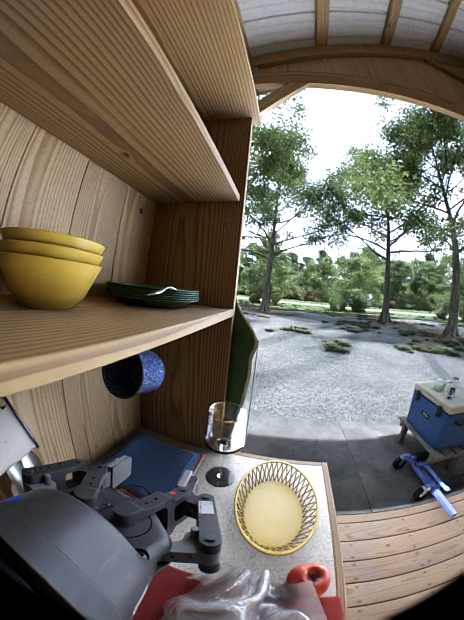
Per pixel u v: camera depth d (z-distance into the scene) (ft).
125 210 1.570
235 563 0.515
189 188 1.588
